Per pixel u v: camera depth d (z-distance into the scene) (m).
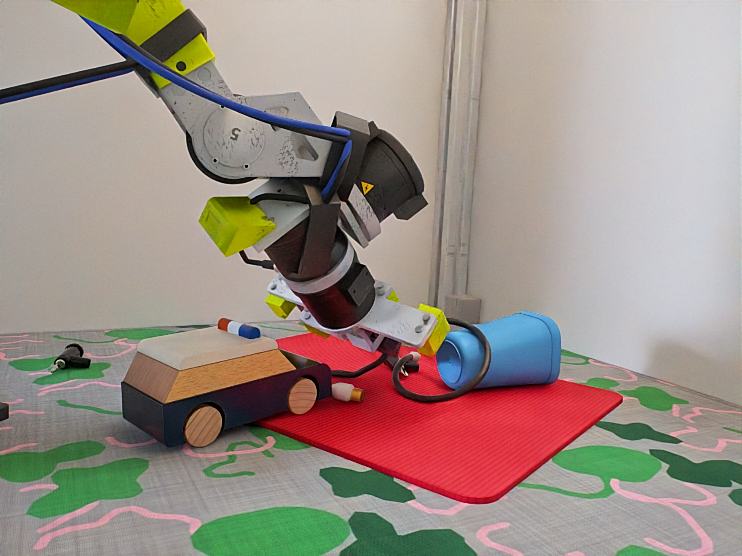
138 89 0.701
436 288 0.914
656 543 0.311
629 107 0.654
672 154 0.610
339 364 0.604
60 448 0.386
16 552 0.275
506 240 0.829
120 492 0.334
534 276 0.783
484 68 0.866
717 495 0.369
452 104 0.866
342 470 0.376
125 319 0.728
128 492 0.335
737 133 0.553
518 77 0.805
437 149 0.900
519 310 0.808
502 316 0.838
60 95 0.666
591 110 0.699
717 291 0.571
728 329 0.562
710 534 0.323
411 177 0.429
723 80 0.563
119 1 0.164
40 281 0.680
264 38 0.761
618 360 0.670
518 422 0.466
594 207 0.697
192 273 0.757
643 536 0.317
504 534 0.312
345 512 0.326
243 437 0.419
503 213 0.834
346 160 0.385
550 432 0.448
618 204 0.667
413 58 0.862
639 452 0.430
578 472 0.392
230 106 0.324
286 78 0.780
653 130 0.628
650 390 0.586
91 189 0.692
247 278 0.791
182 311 0.758
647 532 0.322
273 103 0.383
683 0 0.597
